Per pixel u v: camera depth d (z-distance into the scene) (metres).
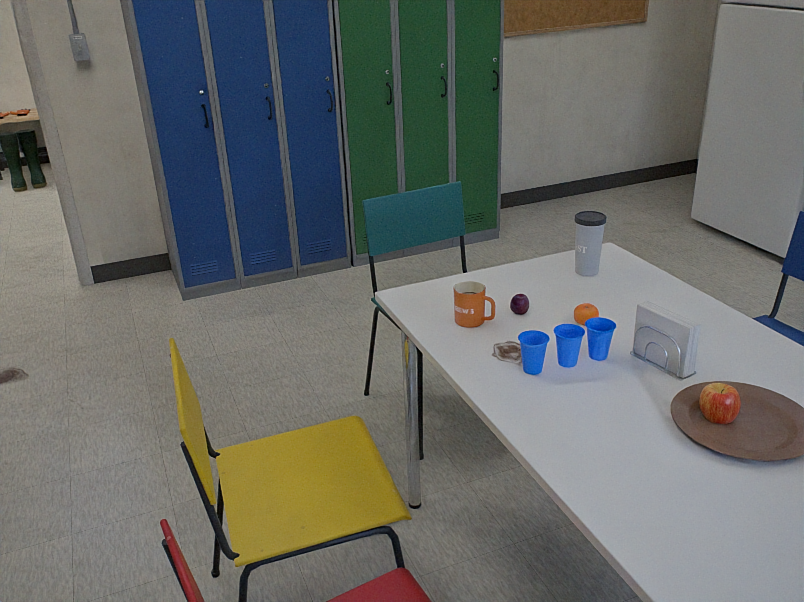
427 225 2.845
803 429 1.508
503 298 2.108
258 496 1.862
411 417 2.297
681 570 1.220
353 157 3.928
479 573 2.197
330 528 1.747
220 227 3.807
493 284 2.192
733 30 3.969
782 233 3.933
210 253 3.839
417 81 3.899
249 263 3.939
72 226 3.976
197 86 3.508
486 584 2.160
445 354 1.850
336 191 3.965
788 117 3.763
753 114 3.954
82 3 3.608
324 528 1.748
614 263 2.288
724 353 1.802
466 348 1.871
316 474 1.919
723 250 4.184
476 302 1.931
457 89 4.000
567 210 4.850
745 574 1.208
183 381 1.757
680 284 2.142
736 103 4.042
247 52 3.533
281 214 3.901
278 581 2.201
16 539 2.405
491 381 1.734
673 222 4.587
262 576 2.221
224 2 3.414
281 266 4.013
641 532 1.296
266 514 1.803
